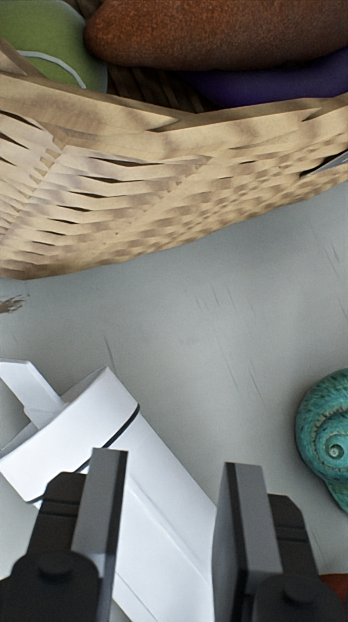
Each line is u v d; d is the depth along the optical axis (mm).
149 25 321
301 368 418
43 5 325
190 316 400
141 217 300
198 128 218
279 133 231
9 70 203
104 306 383
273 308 420
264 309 418
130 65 329
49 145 228
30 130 225
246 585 127
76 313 377
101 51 320
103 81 341
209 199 296
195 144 219
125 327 385
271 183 318
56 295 375
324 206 450
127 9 318
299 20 360
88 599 114
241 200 330
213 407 393
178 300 400
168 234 353
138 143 215
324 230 446
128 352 382
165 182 264
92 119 206
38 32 318
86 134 212
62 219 289
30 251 320
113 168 240
